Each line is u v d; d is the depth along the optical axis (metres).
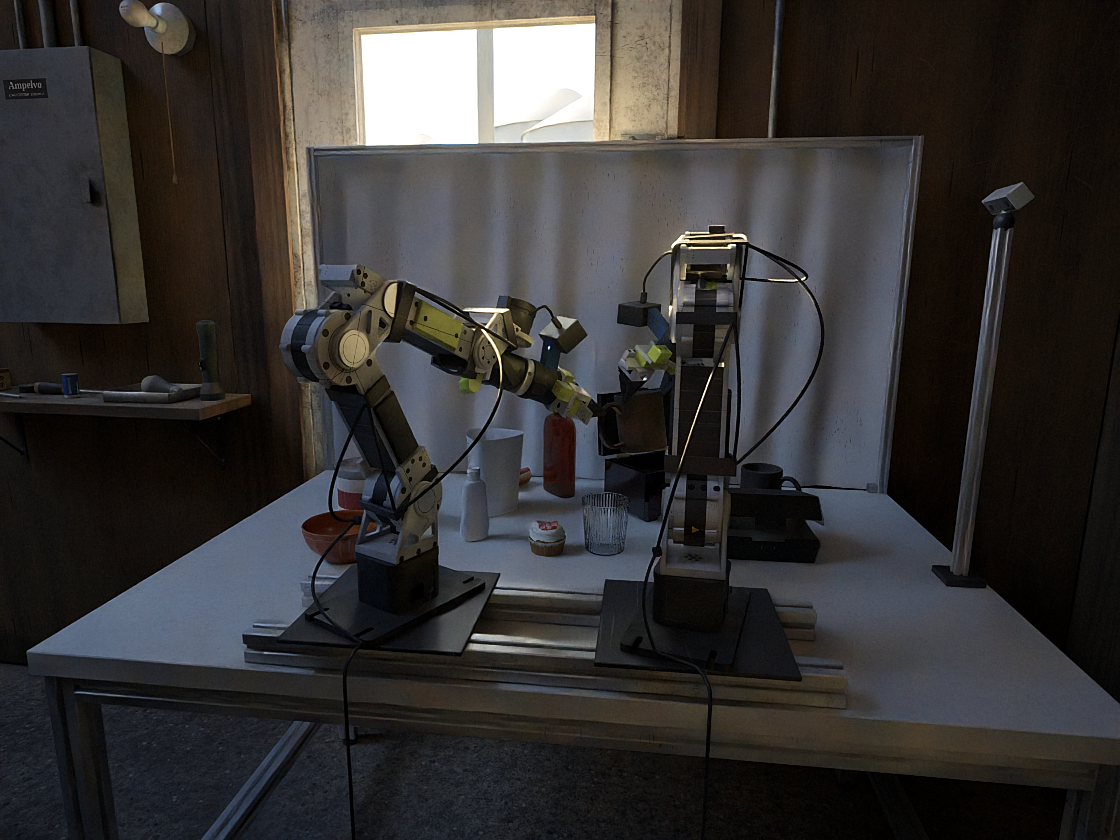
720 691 0.809
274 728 1.941
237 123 1.778
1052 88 1.482
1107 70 1.460
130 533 2.072
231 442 1.959
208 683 0.882
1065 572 1.670
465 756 1.832
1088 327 1.560
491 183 1.609
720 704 0.803
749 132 1.593
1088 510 1.653
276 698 0.885
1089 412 1.593
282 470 1.931
